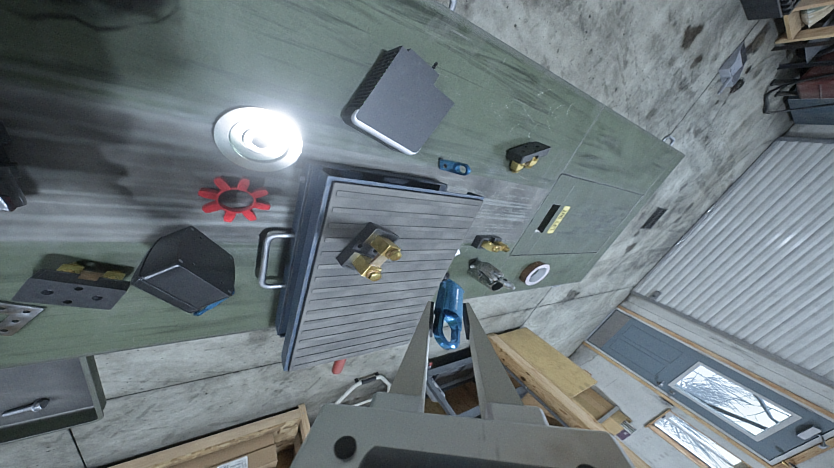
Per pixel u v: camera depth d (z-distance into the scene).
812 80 1.932
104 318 0.368
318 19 0.292
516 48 0.985
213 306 0.406
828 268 2.674
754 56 1.765
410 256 0.382
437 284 0.452
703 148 2.233
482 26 0.887
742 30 1.543
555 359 2.282
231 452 1.416
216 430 1.467
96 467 1.229
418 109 0.352
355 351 0.456
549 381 2.012
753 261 3.053
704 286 3.356
